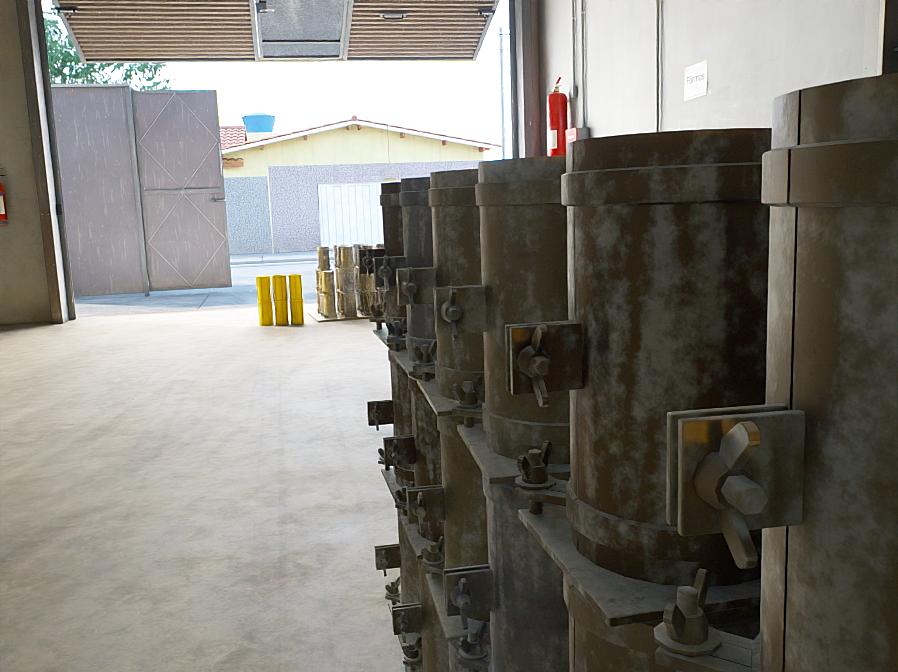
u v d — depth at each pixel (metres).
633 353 0.368
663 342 0.360
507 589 0.585
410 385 0.936
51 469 3.332
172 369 5.332
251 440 3.640
